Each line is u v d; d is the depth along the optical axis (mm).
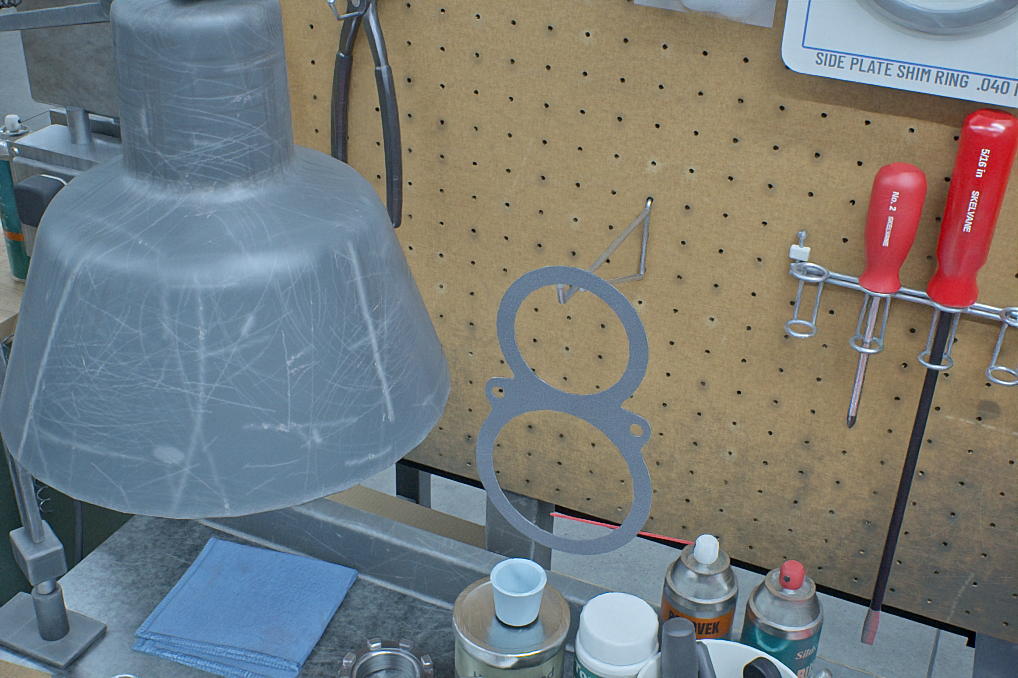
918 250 740
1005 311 715
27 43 969
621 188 804
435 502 2575
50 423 421
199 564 1034
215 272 399
